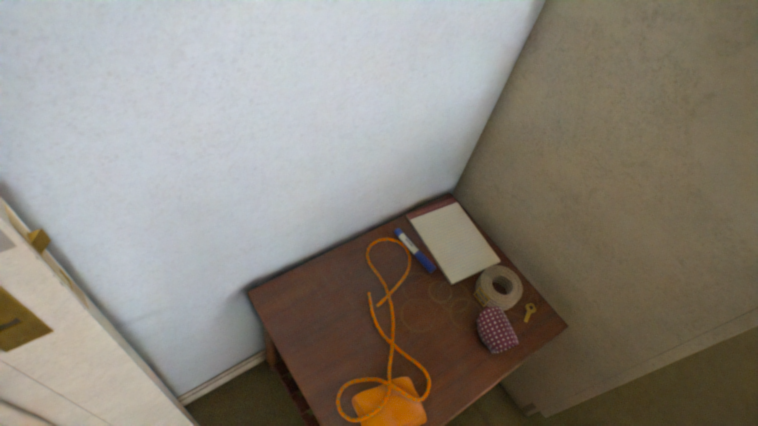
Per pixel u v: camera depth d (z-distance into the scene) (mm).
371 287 996
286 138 677
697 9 623
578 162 879
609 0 713
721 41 615
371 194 979
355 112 727
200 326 979
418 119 858
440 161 1058
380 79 701
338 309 953
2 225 331
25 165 469
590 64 780
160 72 479
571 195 924
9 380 476
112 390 630
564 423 1415
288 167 734
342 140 765
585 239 940
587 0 741
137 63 457
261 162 685
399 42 663
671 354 878
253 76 554
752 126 624
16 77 402
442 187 1188
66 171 502
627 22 704
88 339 503
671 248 792
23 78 406
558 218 977
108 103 471
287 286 964
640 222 821
